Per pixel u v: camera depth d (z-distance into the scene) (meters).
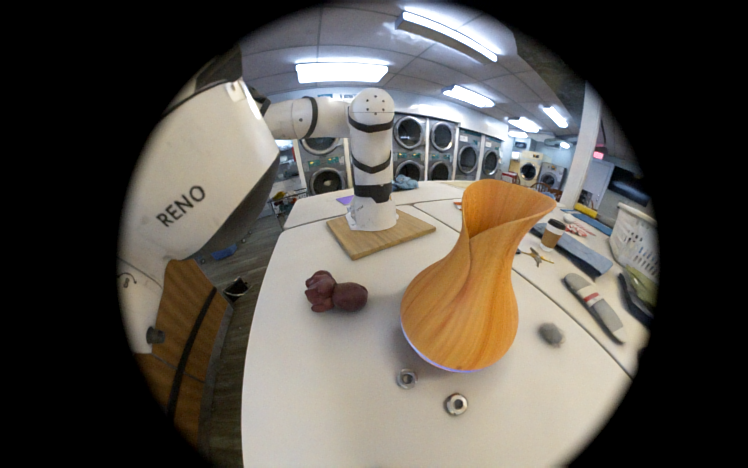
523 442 0.089
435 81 1.698
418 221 0.538
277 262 0.402
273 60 0.756
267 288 0.319
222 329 0.969
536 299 0.260
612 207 2.004
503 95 1.669
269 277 0.350
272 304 0.282
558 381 0.132
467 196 0.137
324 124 0.295
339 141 2.519
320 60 1.008
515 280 0.311
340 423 0.134
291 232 0.561
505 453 0.086
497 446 0.095
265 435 0.106
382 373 0.187
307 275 0.354
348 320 0.257
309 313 0.268
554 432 0.082
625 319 0.154
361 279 0.339
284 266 0.385
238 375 0.743
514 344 0.197
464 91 1.831
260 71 0.847
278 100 1.588
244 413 0.120
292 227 0.617
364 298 0.254
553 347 0.175
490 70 1.079
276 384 0.163
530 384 0.143
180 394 0.348
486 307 0.128
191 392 0.427
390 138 0.345
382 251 0.422
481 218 0.148
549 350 0.173
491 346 0.128
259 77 0.948
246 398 0.137
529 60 0.536
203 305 0.825
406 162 3.265
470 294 0.133
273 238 2.469
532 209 0.105
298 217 0.700
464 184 1.270
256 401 0.138
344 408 0.149
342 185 3.083
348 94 1.955
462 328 0.134
